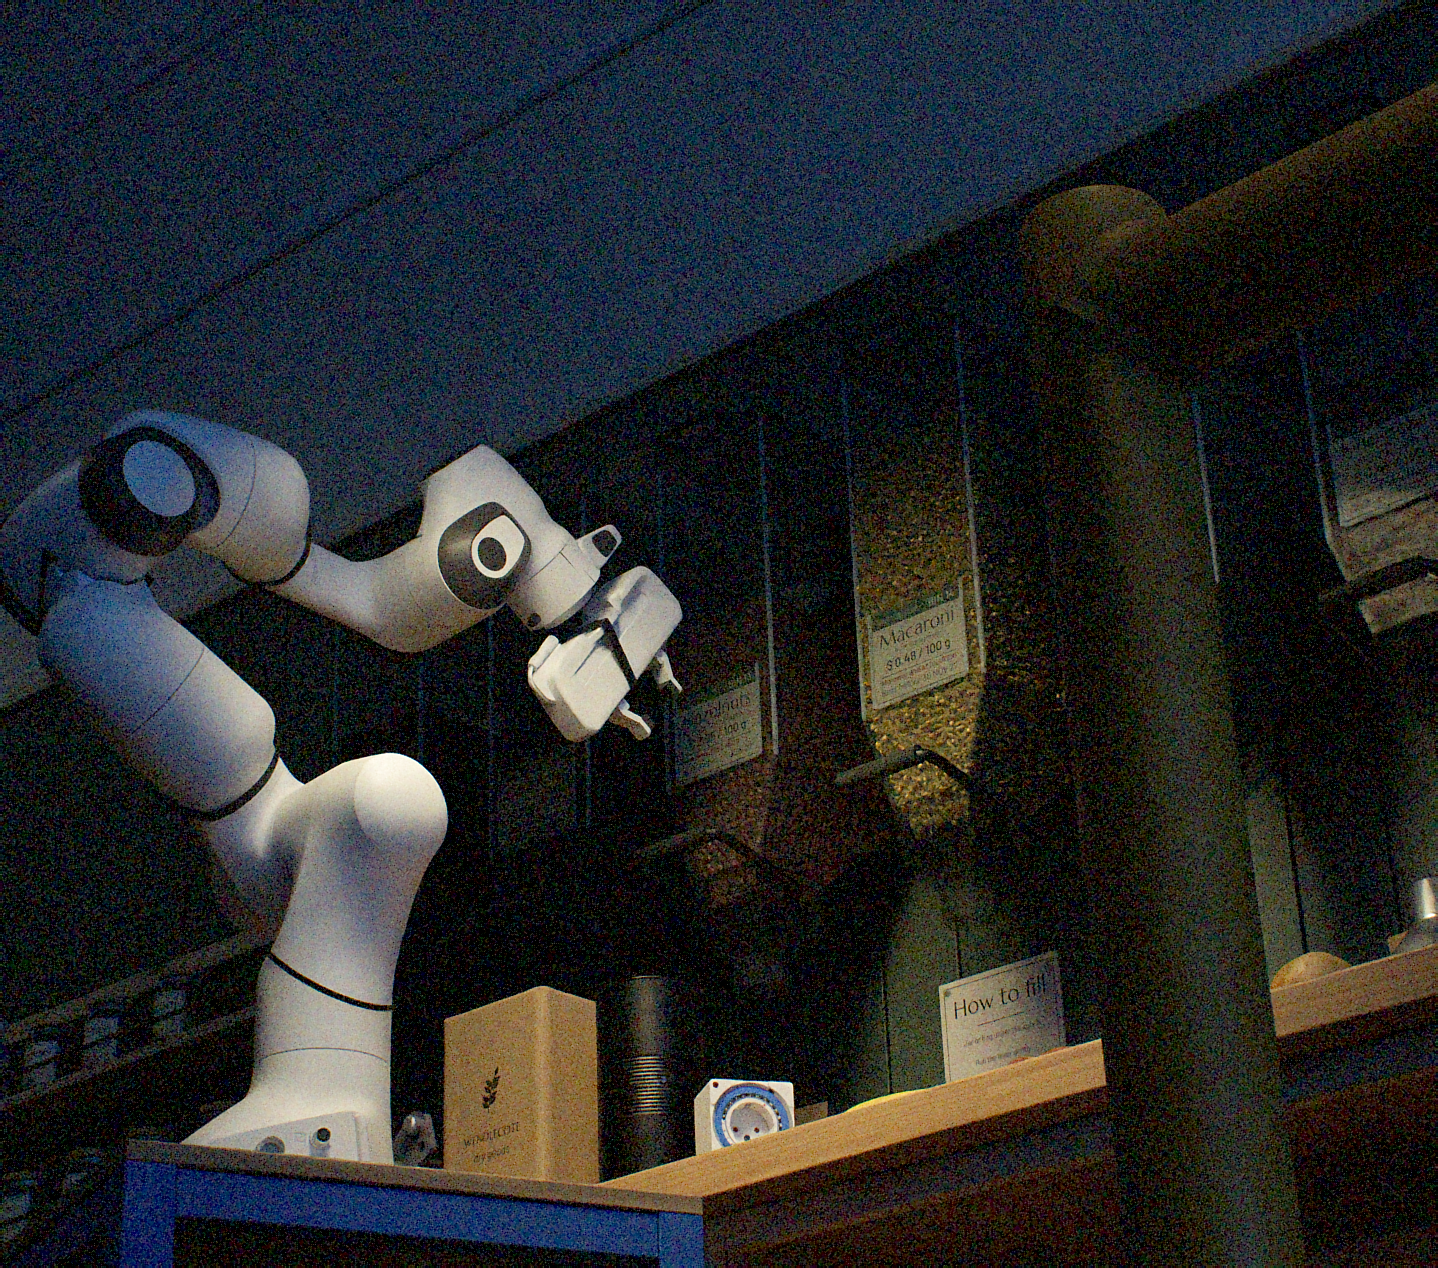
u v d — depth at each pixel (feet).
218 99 15.196
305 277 14.163
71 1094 12.763
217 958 12.722
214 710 7.877
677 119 12.602
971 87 11.430
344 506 13.385
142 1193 6.763
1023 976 9.766
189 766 7.879
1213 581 4.792
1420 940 7.053
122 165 15.652
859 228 11.619
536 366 12.745
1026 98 11.207
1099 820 4.586
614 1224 7.296
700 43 12.652
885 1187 7.941
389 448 13.287
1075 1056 7.439
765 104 12.237
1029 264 5.056
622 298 12.487
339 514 13.392
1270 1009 4.480
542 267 12.928
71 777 13.994
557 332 12.717
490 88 13.601
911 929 10.174
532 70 13.300
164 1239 6.744
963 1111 7.626
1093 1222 8.525
